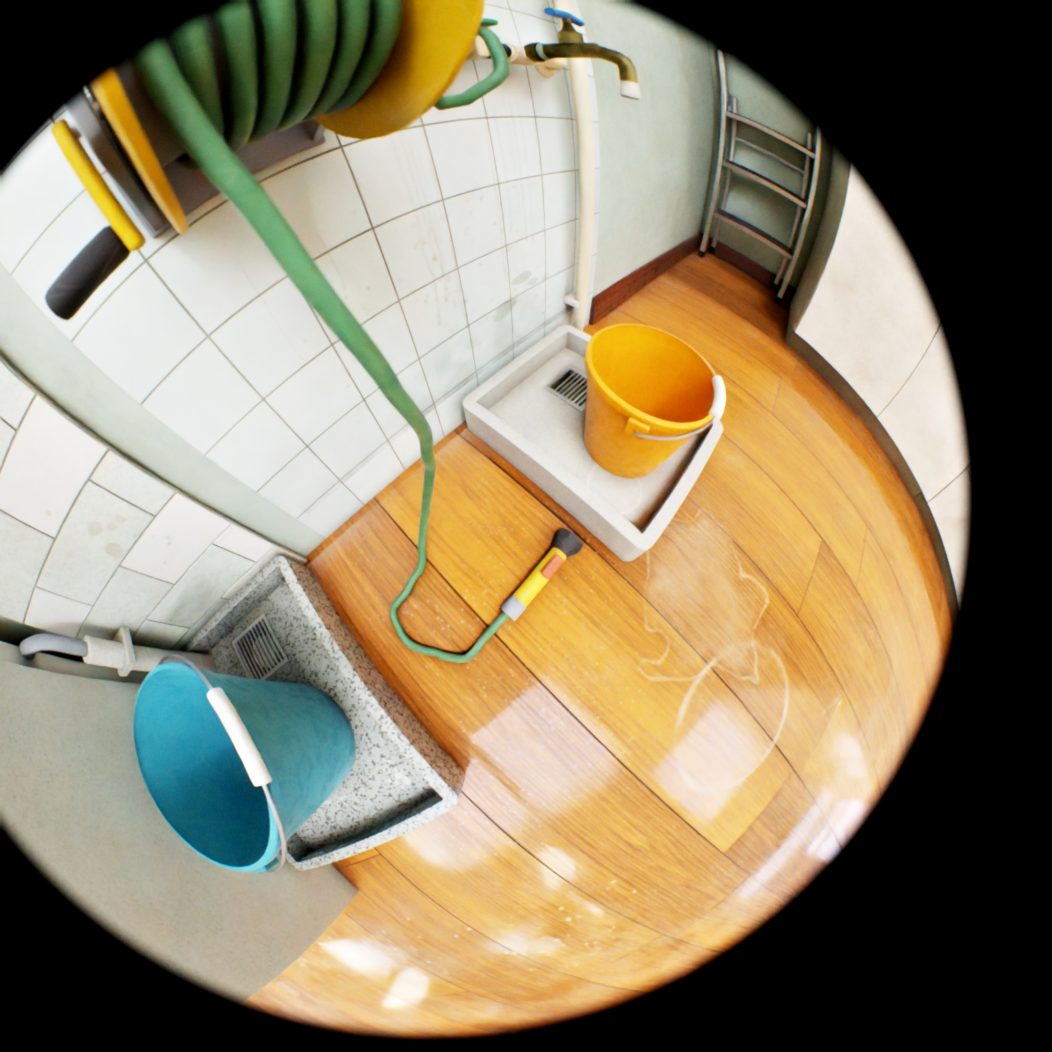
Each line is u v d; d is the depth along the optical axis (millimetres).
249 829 209
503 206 307
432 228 288
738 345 544
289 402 343
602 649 392
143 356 193
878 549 219
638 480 454
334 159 171
